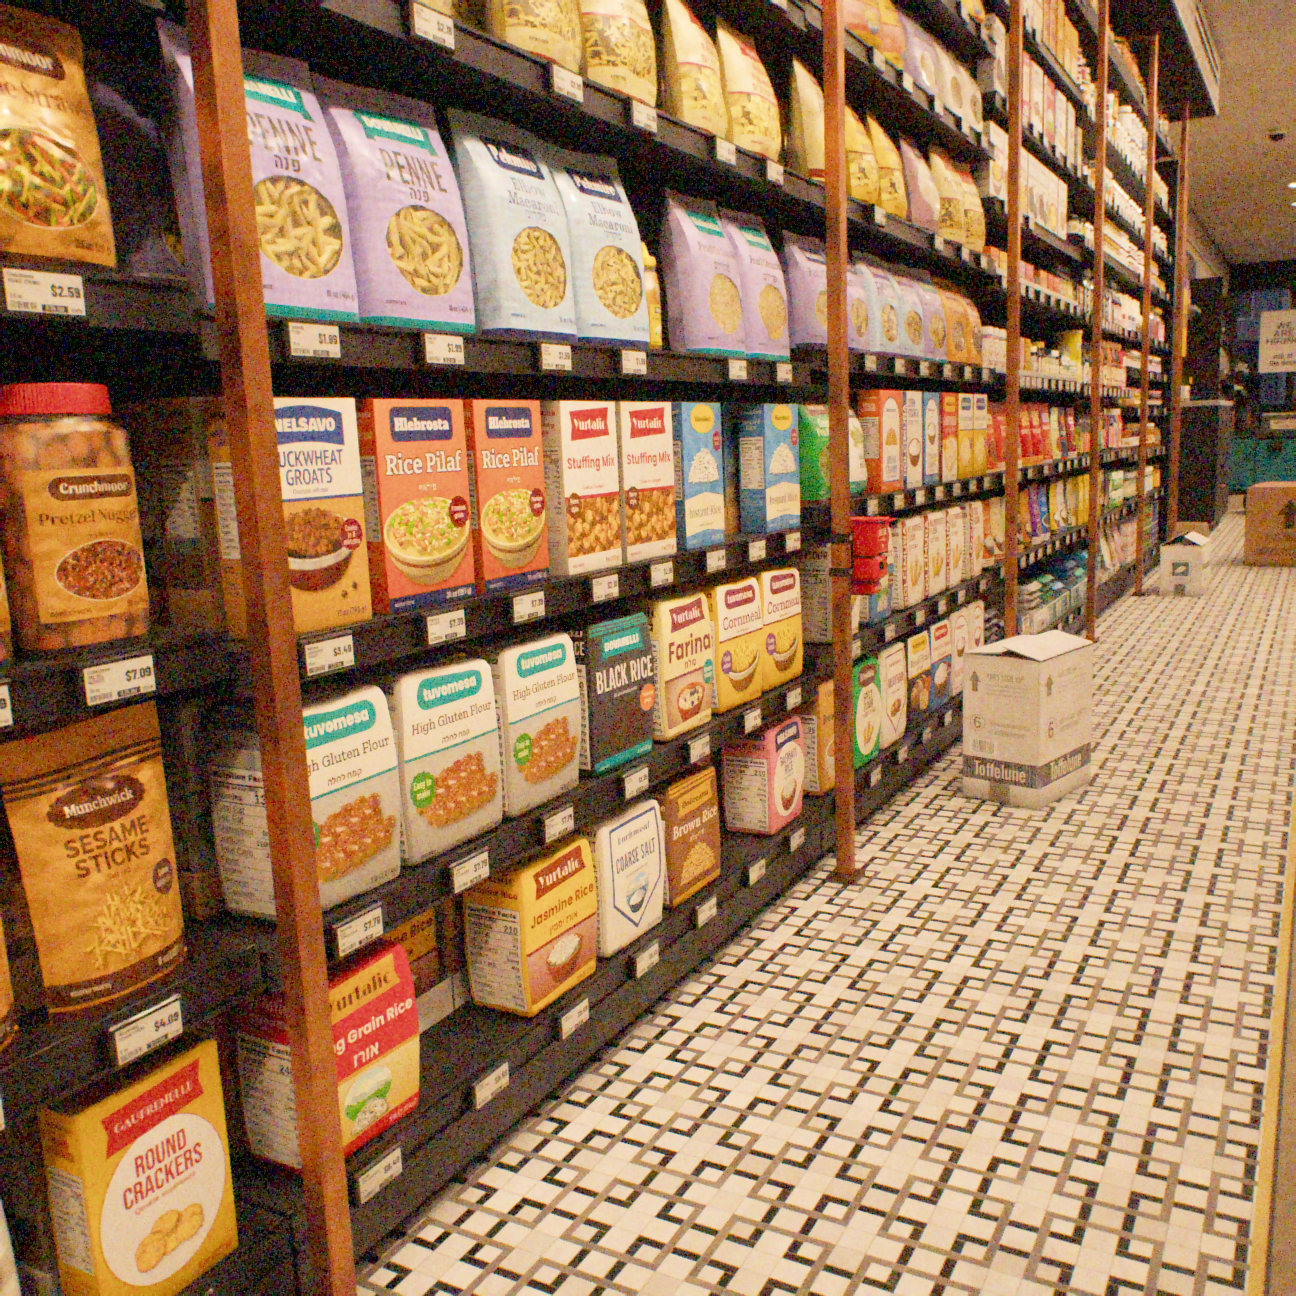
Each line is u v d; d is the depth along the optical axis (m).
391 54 1.213
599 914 1.596
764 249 1.987
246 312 0.925
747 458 1.992
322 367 1.198
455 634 1.250
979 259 3.020
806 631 2.307
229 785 1.104
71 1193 0.930
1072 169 4.049
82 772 0.939
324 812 1.124
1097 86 4.174
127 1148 0.950
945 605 2.885
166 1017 0.953
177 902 1.003
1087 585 4.471
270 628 0.962
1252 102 7.623
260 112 1.046
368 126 1.181
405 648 1.200
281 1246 1.090
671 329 1.787
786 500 2.052
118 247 1.075
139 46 1.158
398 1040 1.228
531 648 1.415
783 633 2.066
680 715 1.741
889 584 2.570
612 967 1.587
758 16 1.934
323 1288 1.068
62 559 0.880
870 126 2.443
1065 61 3.947
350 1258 1.078
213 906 1.149
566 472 1.453
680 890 1.773
